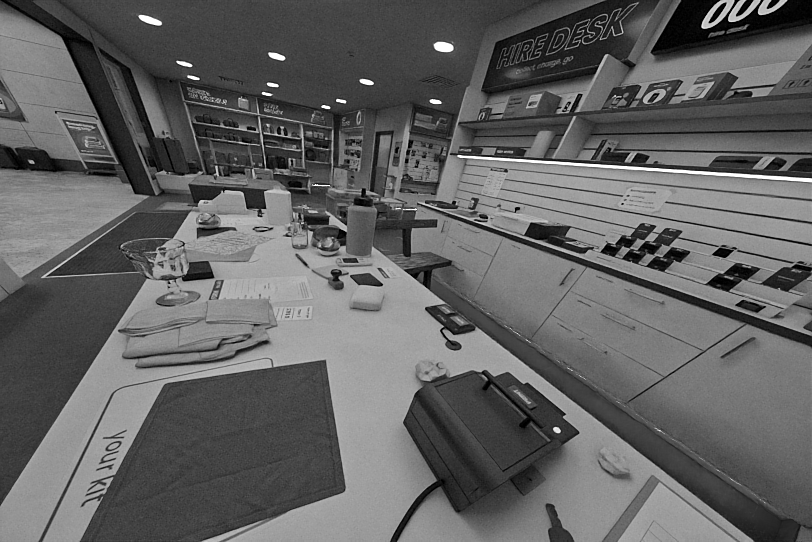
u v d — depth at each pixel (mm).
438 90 4099
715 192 1233
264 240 949
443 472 275
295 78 4548
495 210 2084
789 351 877
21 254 2132
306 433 321
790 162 1052
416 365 428
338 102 6102
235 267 720
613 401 1446
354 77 4028
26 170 5230
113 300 1729
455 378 317
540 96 1667
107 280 1940
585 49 1514
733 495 1067
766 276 1024
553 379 1567
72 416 305
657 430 1294
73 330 1439
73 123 5160
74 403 320
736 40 1126
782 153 1070
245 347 439
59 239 2483
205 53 3864
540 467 320
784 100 925
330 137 8170
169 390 350
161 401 335
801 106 954
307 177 6831
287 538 233
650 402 1236
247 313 501
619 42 1381
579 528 268
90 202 3742
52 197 3731
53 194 3880
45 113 5116
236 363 409
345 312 583
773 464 947
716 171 1083
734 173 1044
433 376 397
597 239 1691
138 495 246
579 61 1549
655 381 1206
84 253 2284
